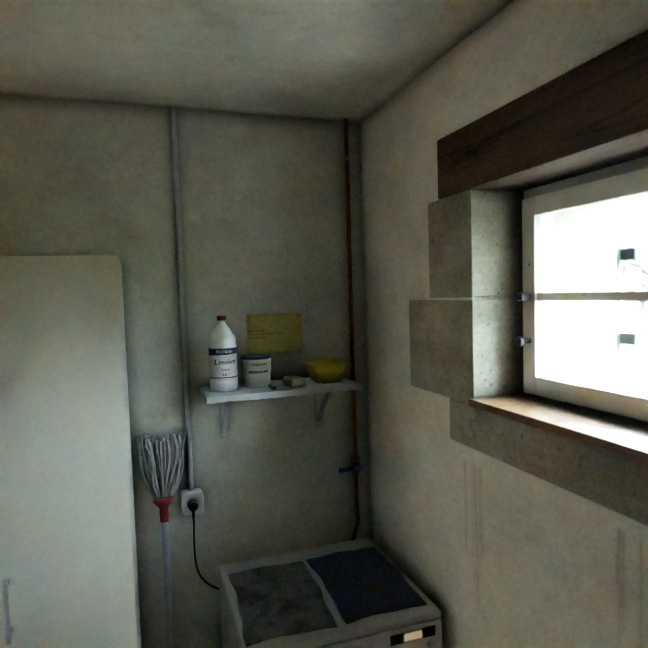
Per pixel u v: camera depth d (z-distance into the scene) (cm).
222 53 153.1
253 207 206.7
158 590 202.4
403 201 187.1
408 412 191.3
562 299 139.1
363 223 220.3
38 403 143.0
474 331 152.0
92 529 148.6
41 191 184.0
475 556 156.6
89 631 149.6
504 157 134.6
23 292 140.6
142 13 130.5
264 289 209.5
